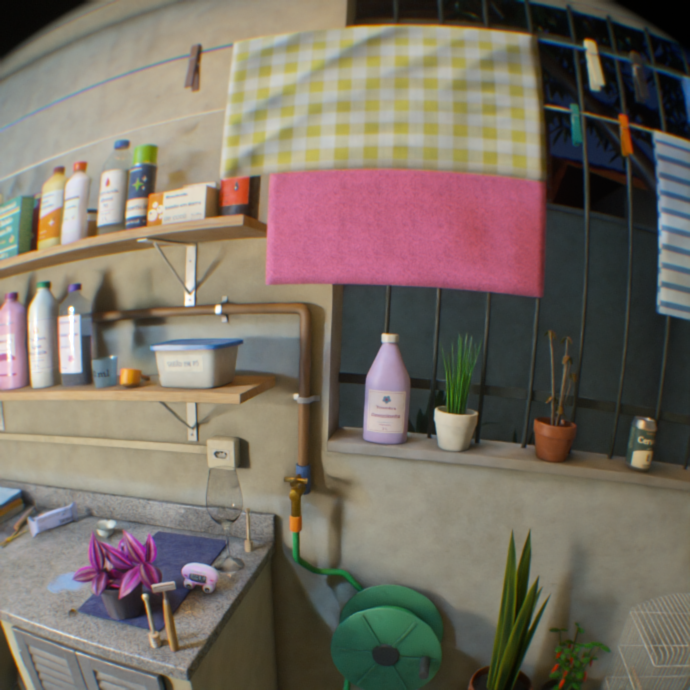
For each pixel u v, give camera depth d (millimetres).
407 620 1135
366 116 406
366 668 1207
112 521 1260
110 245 881
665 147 501
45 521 1218
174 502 1295
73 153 990
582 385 3590
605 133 2013
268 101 412
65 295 1148
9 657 1400
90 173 1010
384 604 1251
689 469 1116
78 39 826
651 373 3429
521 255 622
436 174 600
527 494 1128
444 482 1155
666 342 1014
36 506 1348
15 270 993
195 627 923
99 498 1328
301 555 1290
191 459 1251
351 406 3995
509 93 369
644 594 1158
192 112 921
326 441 1171
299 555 1189
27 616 880
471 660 1317
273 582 1335
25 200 860
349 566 1276
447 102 386
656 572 1131
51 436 1301
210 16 794
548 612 1225
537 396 1142
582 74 2192
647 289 3199
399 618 1137
